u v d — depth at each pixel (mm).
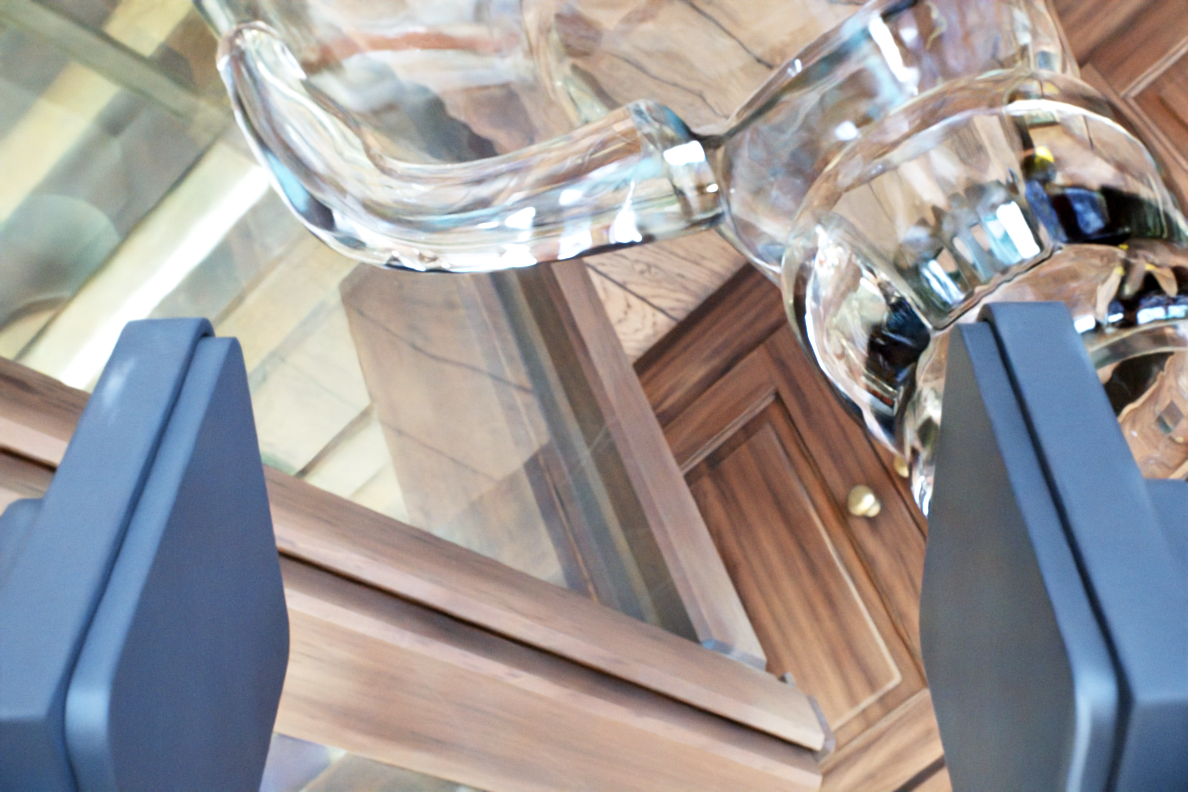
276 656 123
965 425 108
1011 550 96
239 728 111
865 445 1738
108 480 96
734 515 1824
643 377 2000
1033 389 101
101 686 84
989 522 102
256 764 116
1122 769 82
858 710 1635
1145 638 83
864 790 1595
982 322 111
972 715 108
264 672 119
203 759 102
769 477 1810
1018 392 102
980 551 105
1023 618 93
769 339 1879
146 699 90
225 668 108
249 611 115
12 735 81
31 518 106
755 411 1859
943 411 116
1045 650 89
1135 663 81
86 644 86
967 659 109
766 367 1867
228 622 109
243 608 113
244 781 112
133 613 88
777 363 1858
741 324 1925
